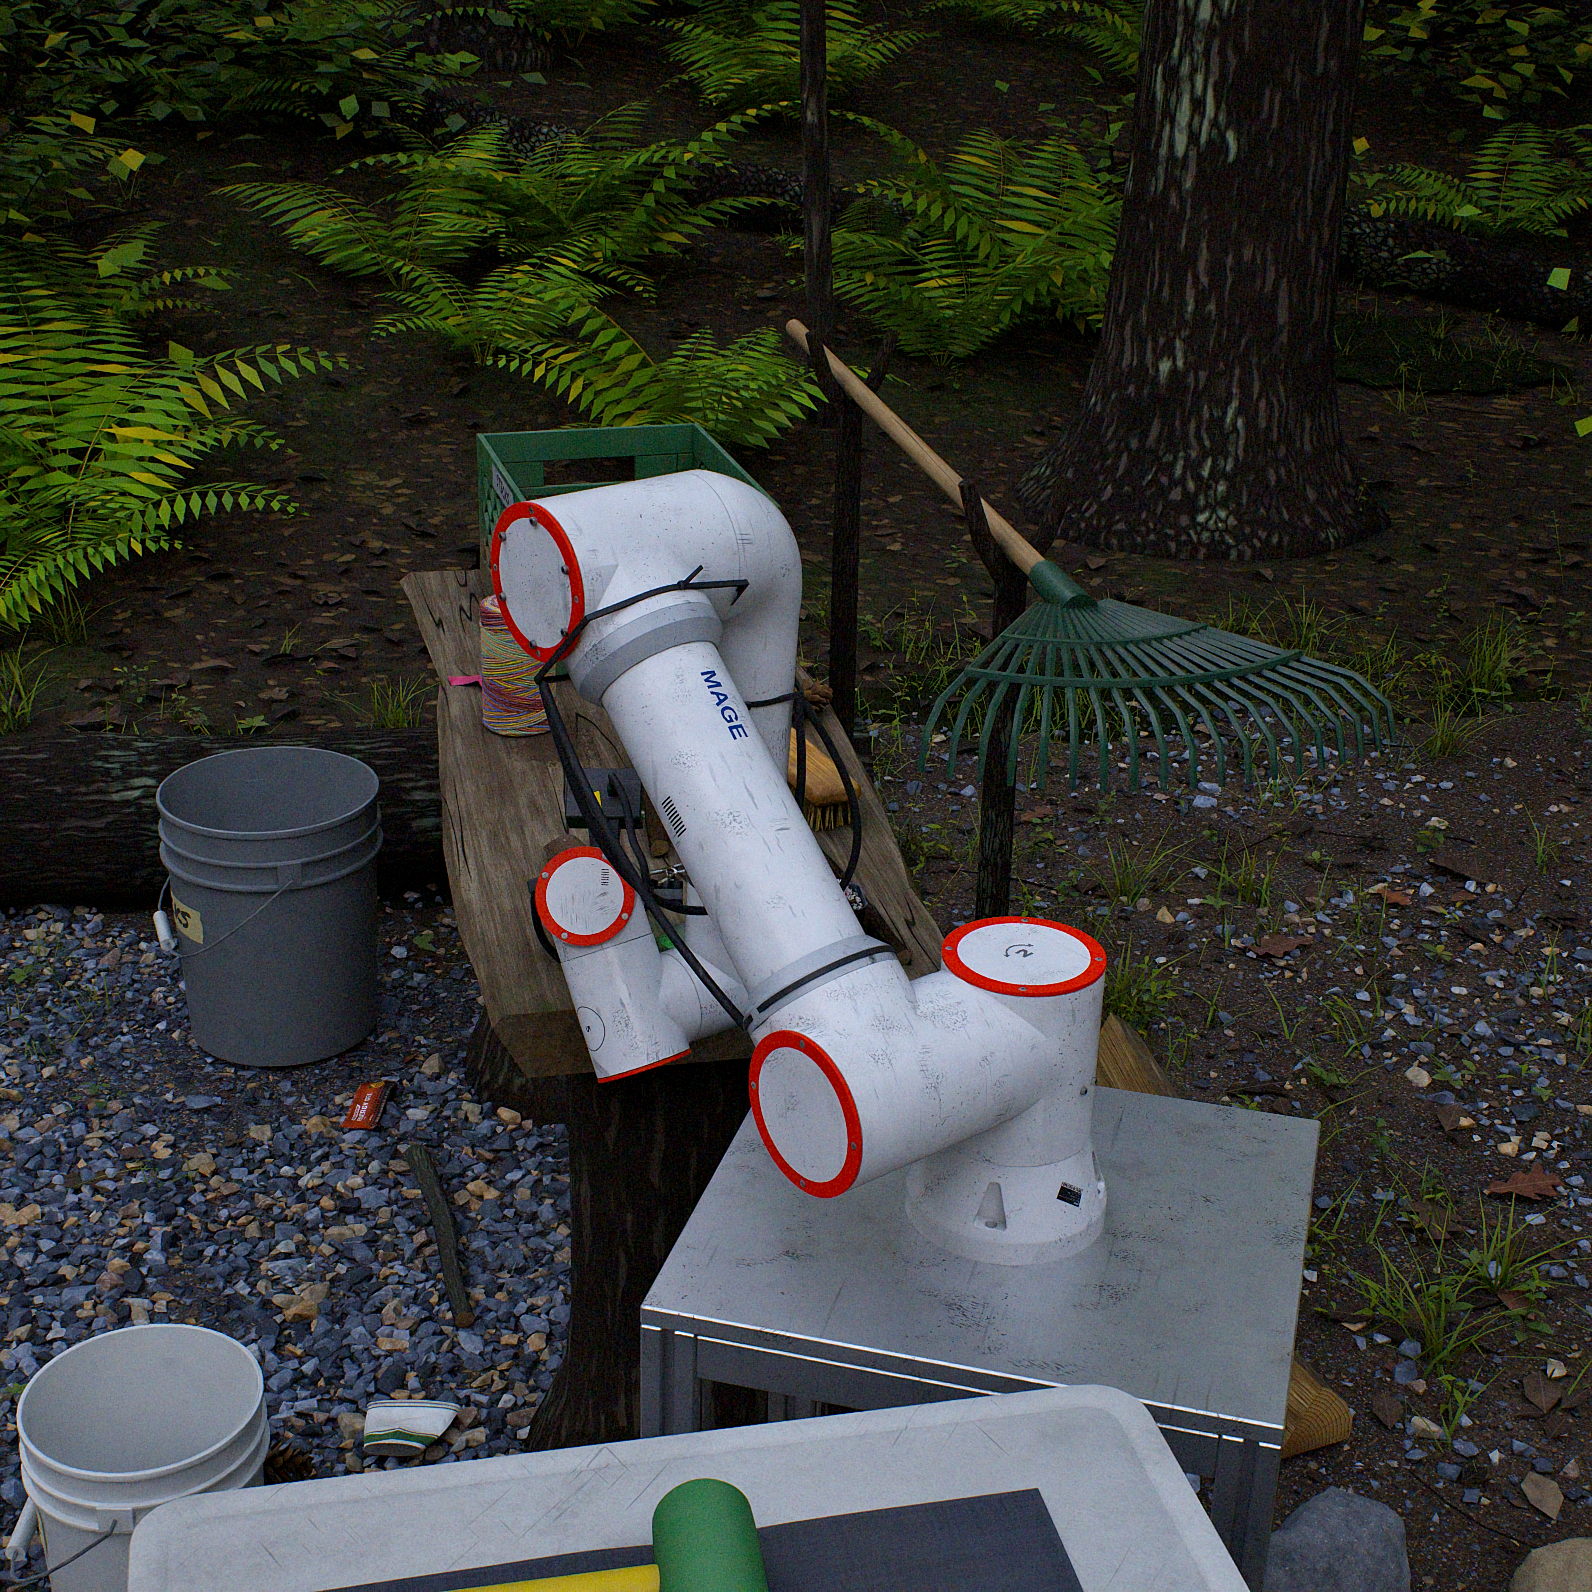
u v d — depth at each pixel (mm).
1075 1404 1426
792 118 8659
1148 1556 1304
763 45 8587
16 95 6347
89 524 4872
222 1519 1312
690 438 3102
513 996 2047
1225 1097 3213
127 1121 3079
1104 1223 1699
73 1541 2087
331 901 3136
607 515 1633
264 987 3150
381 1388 2580
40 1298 2721
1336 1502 2300
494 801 2434
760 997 1557
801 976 1540
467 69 7547
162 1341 2240
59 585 4644
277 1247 2822
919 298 6576
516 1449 2502
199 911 3124
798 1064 1530
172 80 7599
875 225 7161
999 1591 1274
